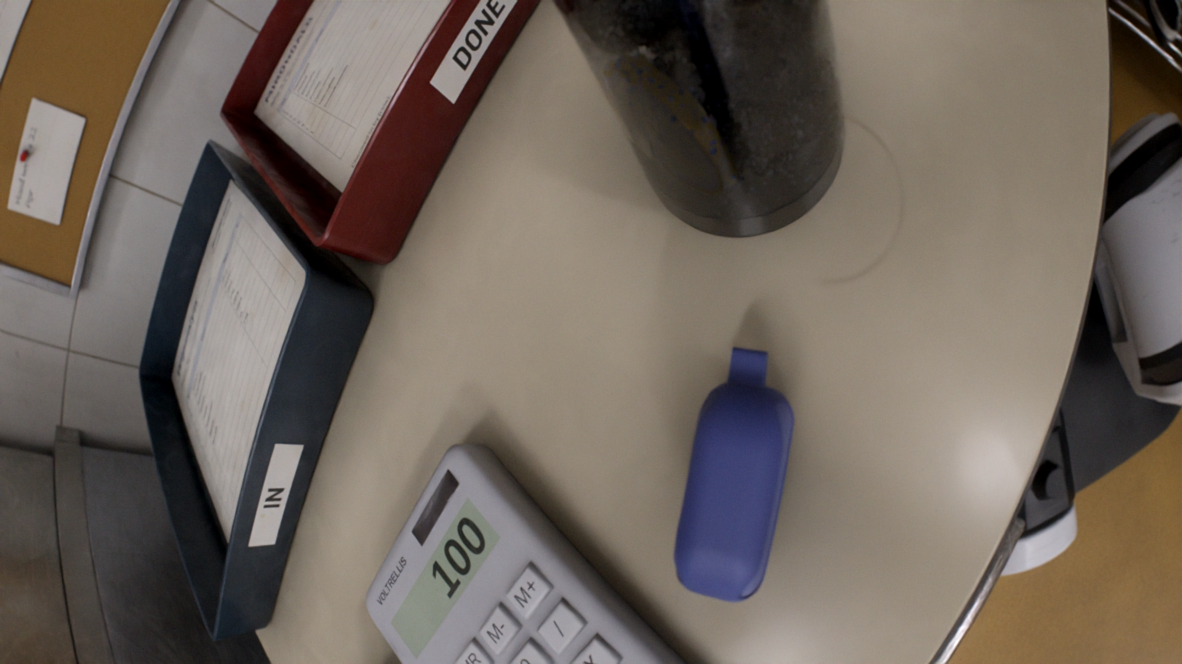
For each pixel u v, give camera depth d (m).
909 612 0.117
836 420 0.143
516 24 0.236
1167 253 0.145
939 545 0.118
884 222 0.145
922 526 0.122
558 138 0.217
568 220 0.205
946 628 0.109
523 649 0.158
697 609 0.151
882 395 0.137
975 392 0.121
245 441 0.290
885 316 0.141
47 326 0.310
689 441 0.165
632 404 0.177
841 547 0.134
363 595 0.224
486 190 0.231
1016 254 0.119
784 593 0.139
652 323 0.179
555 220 0.208
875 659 0.119
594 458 0.180
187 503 0.301
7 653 0.120
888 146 0.148
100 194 0.320
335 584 0.236
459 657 0.168
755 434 0.109
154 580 0.324
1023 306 0.116
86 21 0.234
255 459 0.215
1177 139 0.123
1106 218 0.211
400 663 0.205
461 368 0.217
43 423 0.322
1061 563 0.500
